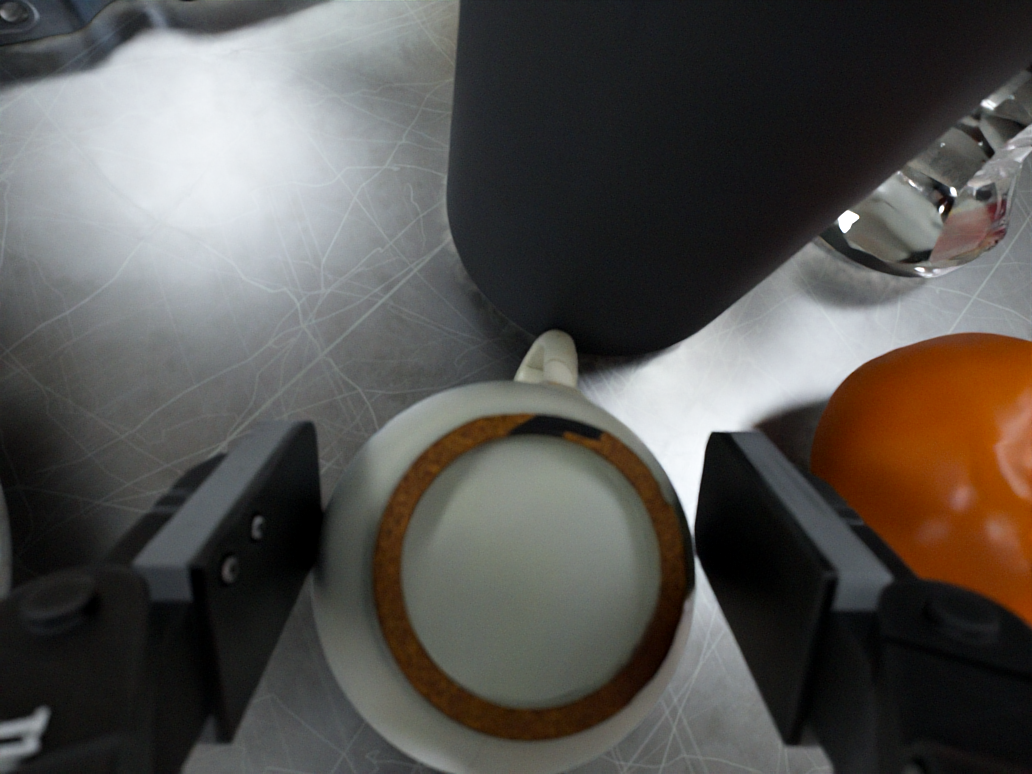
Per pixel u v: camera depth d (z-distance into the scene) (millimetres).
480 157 112
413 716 79
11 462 136
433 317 160
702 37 65
